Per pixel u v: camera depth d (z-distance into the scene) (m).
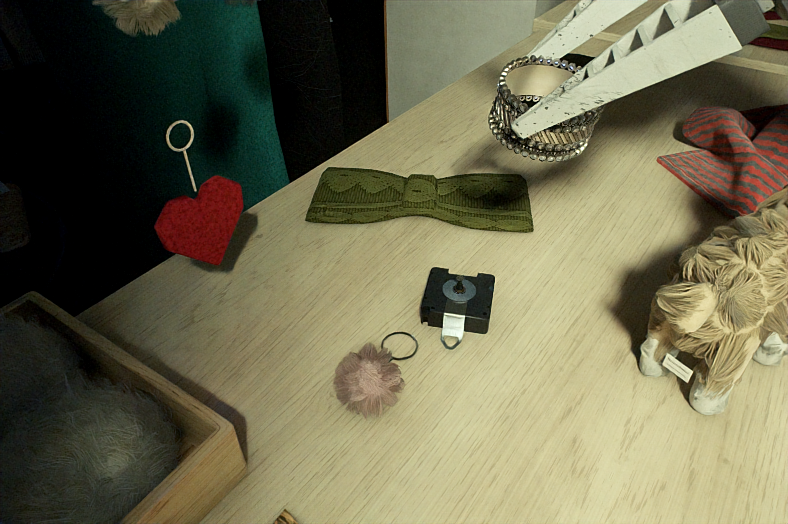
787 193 0.374
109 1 0.314
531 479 0.359
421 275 0.513
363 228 0.570
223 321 0.471
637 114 0.766
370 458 0.372
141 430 0.326
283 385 0.419
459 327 0.455
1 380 0.348
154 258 1.028
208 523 0.340
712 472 0.361
